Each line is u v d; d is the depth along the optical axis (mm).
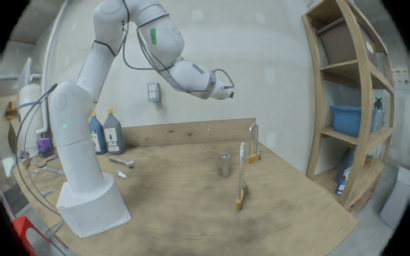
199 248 137
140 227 170
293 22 560
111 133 518
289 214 172
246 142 636
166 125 661
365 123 277
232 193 270
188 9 557
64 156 119
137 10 168
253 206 218
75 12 448
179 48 233
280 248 111
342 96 658
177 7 551
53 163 346
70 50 550
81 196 131
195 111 678
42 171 240
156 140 676
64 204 97
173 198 263
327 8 306
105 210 152
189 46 609
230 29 589
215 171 381
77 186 131
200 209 227
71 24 481
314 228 118
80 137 144
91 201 133
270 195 240
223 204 237
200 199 259
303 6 513
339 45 384
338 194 464
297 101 670
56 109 104
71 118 127
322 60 609
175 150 592
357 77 444
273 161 398
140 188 295
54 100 100
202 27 586
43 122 553
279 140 716
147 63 622
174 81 260
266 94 663
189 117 684
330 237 83
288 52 610
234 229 170
